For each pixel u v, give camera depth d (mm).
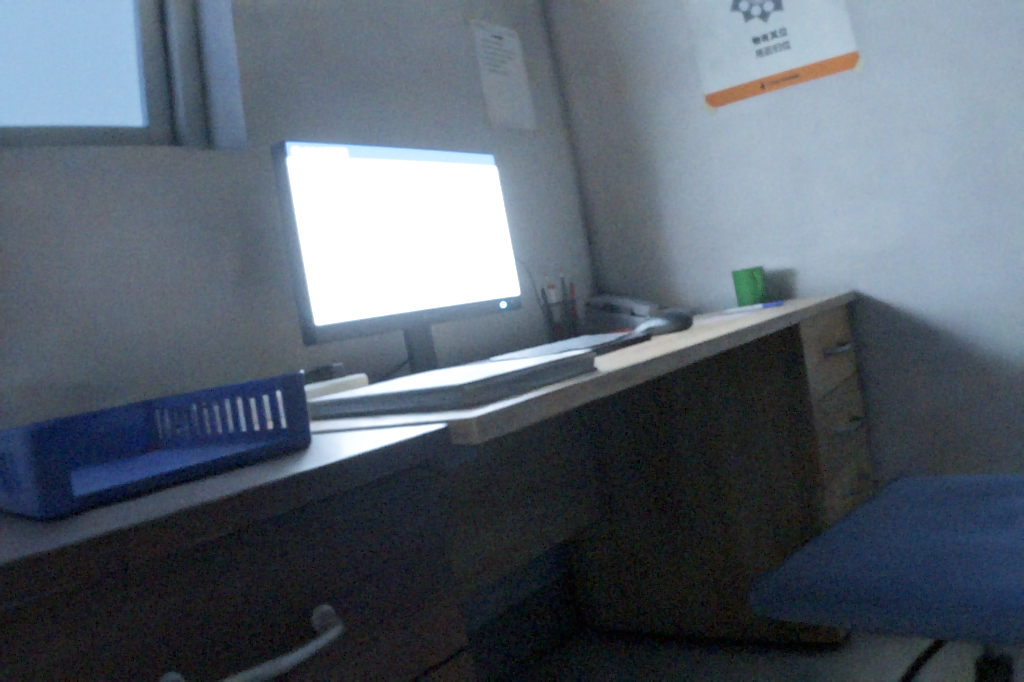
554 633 1854
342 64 1541
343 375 1195
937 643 733
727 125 1911
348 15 1568
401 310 1328
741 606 1596
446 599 632
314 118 1469
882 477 1792
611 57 2080
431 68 1760
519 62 2045
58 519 470
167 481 545
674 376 1624
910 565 756
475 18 1918
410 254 1362
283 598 510
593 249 2210
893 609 708
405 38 1701
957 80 1547
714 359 1563
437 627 620
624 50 2053
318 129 1474
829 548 873
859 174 1727
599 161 2155
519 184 1974
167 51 1395
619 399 1715
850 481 1616
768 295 1915
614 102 2098
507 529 1495
